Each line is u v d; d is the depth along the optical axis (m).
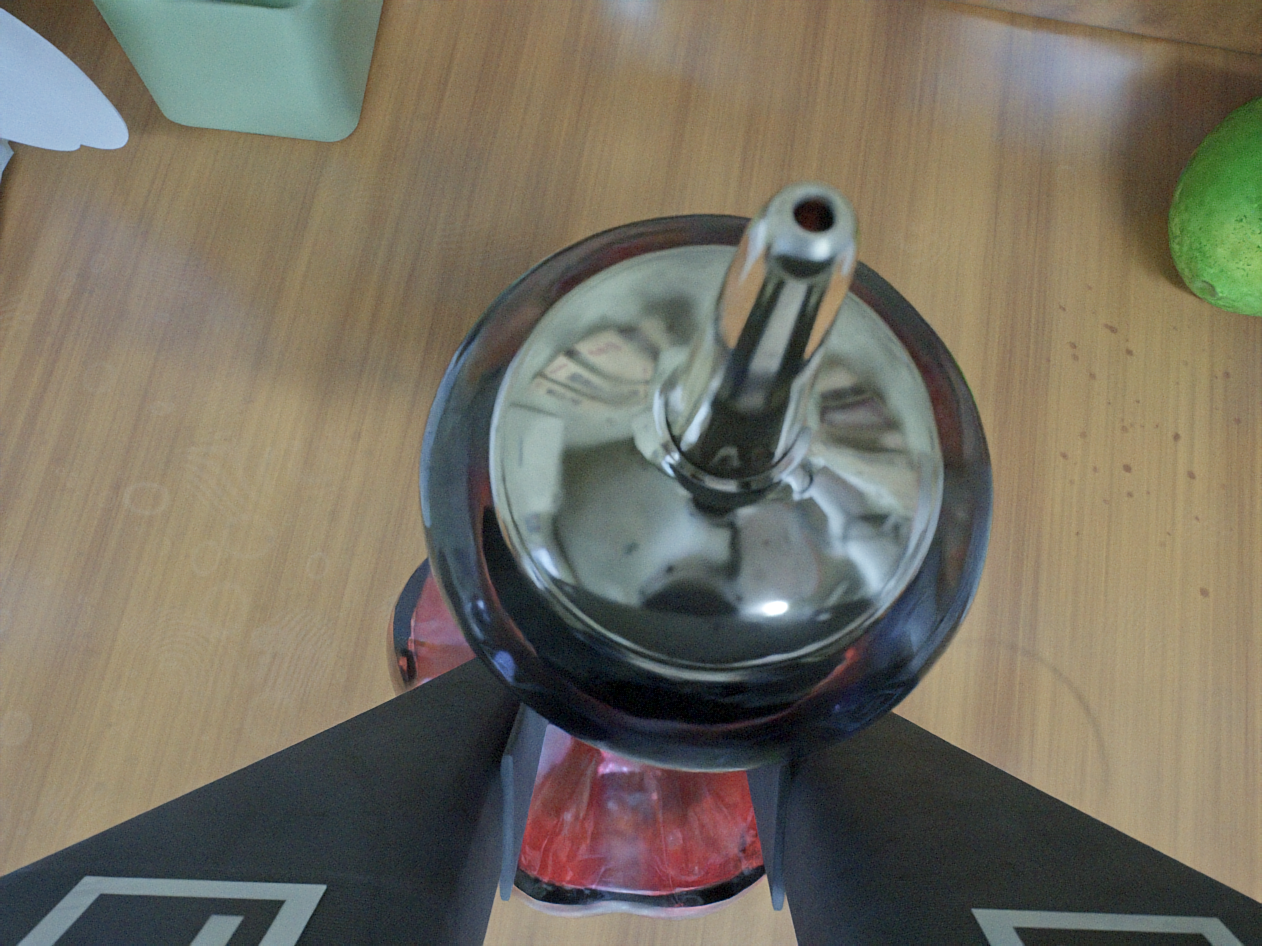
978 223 0.279
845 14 0.296
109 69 0.281
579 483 0.066
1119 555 0.256
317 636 0.242
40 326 0.260
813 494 0.065
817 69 0.291
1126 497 0.260
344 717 0.238
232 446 0.254
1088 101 0.291
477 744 0.109
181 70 0.252
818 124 0.286
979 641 0.248
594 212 0.275
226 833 0.086
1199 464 0.263
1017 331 0.271
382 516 0.251
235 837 0.086
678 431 0.062
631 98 0.285
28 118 0.240
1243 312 0.256
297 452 0.254
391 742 0.108
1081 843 0.089
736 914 0.229
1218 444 0.265
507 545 0.069
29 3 0.286
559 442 0.067
